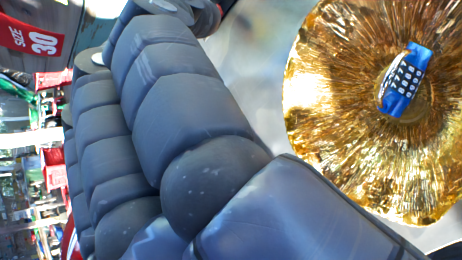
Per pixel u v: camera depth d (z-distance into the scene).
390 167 0.236
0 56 0.390
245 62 0.368
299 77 0.259
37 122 4.684
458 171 0.180
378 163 0.244
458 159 0.185
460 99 0.186
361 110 0.255
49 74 2.652
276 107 0.344
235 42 0.374
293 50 0.264
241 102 0.385
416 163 0.221
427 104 0.210
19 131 6.643
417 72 0.189
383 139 0.245
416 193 0.214
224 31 0.385
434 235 0.234
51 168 3.271
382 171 0.239
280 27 0.319
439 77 0.196
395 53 0.220
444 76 0.193
